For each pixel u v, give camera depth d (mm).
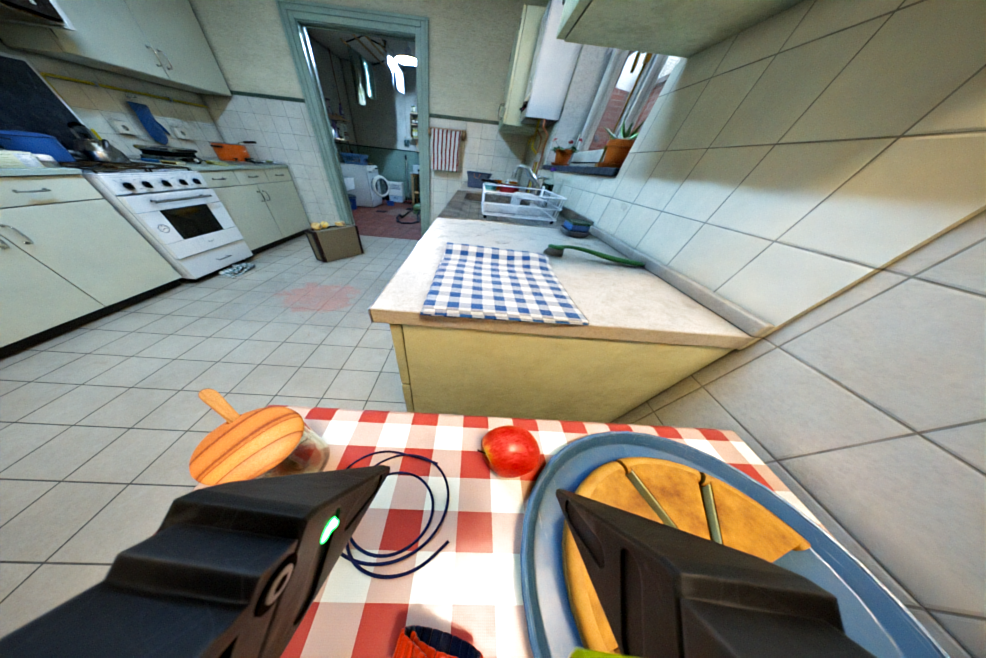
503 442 257
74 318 1267
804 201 341
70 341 1229
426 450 299
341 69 4129
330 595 195
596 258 648
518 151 2400
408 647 152
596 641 171
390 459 286
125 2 1455
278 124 2282
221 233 1878
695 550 50
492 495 264
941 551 223
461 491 265
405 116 4567
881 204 276
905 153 265
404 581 205
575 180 1137
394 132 4786
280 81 2060
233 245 2004
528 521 232
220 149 2182
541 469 292
